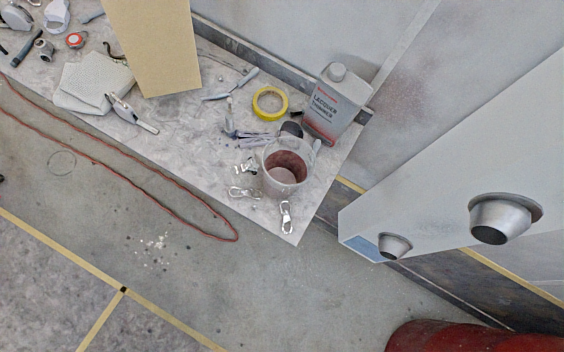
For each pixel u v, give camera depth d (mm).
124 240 1525
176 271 1503
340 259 1576
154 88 699
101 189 1584
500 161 502
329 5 554
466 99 569
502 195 542
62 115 1676
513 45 456
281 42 688
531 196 516
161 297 1467
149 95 716
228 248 1550
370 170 936
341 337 1477
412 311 1532
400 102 656
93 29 763
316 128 691
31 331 1390
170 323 1439
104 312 1431
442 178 645
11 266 1456
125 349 1398
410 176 768
